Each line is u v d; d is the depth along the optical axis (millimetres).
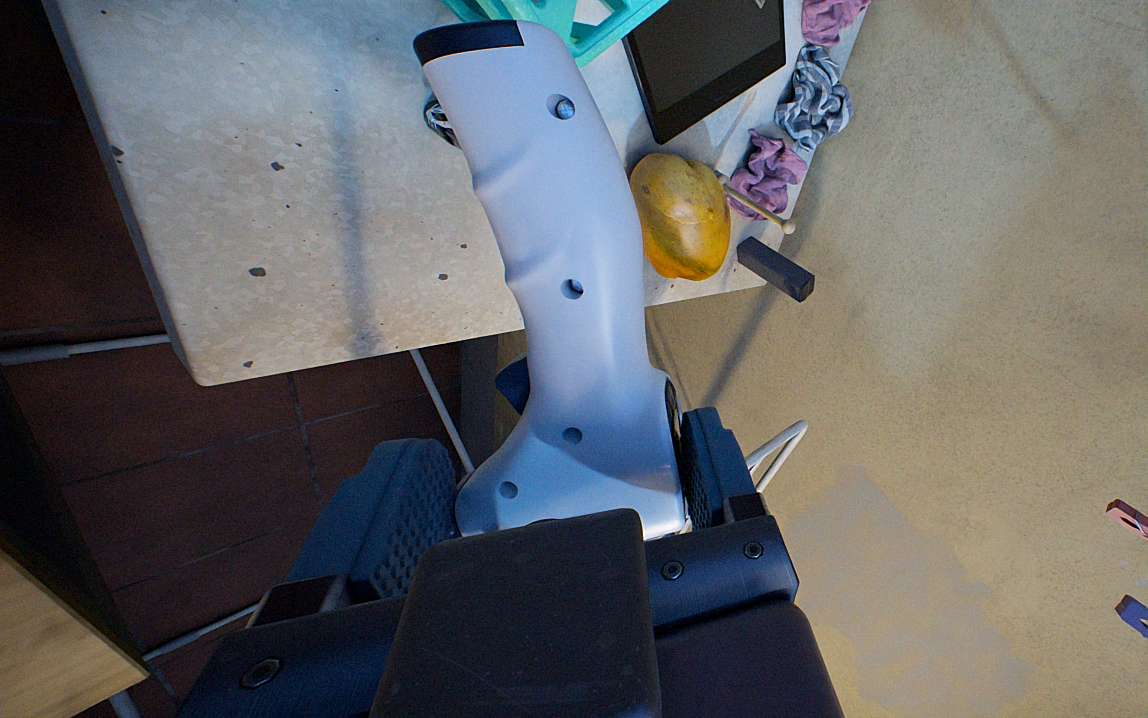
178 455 841
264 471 967
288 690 68
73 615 220
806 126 468
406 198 248
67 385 691
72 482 752
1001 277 489
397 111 225
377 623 77
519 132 103
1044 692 600
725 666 81
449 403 1229
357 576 89
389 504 103
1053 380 491
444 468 130
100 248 647
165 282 197
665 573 94
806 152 529
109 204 633
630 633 63
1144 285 430
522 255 114
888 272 550
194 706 65
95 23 153
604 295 122
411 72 222
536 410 130
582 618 64
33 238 601
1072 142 427
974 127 463
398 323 280
